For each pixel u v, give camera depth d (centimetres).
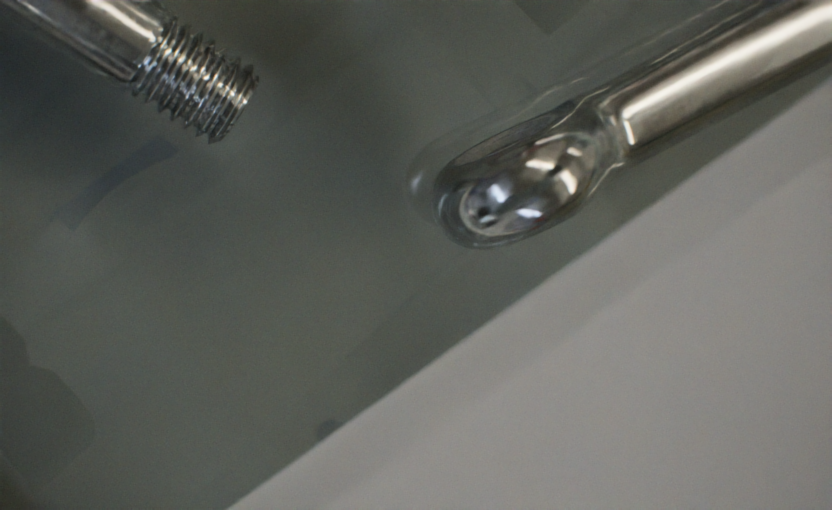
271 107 15.9
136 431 16.1
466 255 16.4
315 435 16.4
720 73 14.5
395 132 16.1
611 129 14.3
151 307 16.0
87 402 16.0
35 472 16.0
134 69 14.1
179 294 16.0
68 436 16.0
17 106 15.6
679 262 5.1
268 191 16.0
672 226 5.4
